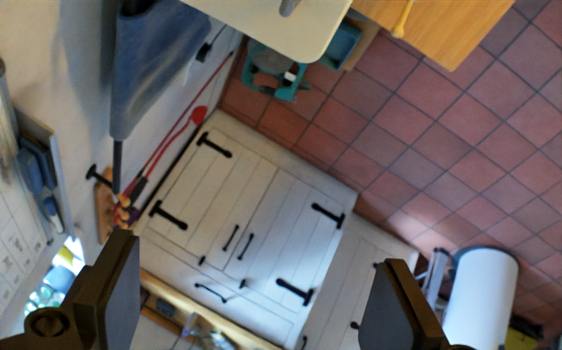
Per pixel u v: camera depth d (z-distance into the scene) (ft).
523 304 7.849
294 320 6.123
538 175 5.490
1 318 2.619
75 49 2.070
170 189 6.523
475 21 1.525
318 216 7.026
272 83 6.463
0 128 1.685
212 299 5.915
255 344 5.776
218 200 6.631
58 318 0.290
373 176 7.020
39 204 2.491
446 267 8.002
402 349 0.336
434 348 0.316
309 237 6.809
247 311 5.984
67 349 0.255
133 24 1.866
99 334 0.305
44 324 0.273
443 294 8.760
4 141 1.772
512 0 1.387
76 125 2.607
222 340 5.987
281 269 6.430
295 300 6.269
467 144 5.722
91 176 3.309
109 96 2.893
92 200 3.758
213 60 5.453
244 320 5.910
